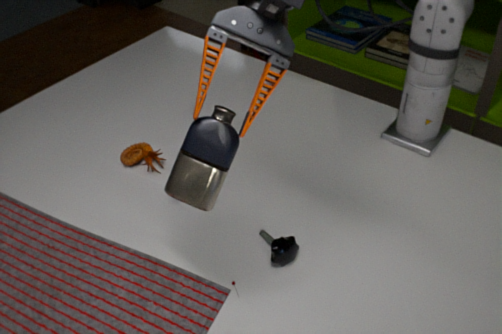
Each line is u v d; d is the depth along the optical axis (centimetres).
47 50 311.3
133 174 104.2
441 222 88.9
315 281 81.0
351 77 189.3
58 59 300.9
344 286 79.9
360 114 115.4
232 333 74.8
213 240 88.9
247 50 294.6
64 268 85.7
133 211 95.8
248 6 63.4
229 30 63.6
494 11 181.7
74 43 316.2
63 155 110.6
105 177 104.0
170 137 113.3
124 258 86.6
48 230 92.9
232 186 99.4
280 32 64.5
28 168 107.9
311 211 92.9
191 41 149.3
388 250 84.9
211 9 343.0
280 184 99.0
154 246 88.8
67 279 83.9
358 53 194.8
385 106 117.2
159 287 81.5
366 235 87.7
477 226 87.6
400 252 84.4
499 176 96.9
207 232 90.5
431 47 89.3
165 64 139.5
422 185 96.4
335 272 82.1
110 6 358.4
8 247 90.2
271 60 65.2
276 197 96.3
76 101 127.5
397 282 79.9
